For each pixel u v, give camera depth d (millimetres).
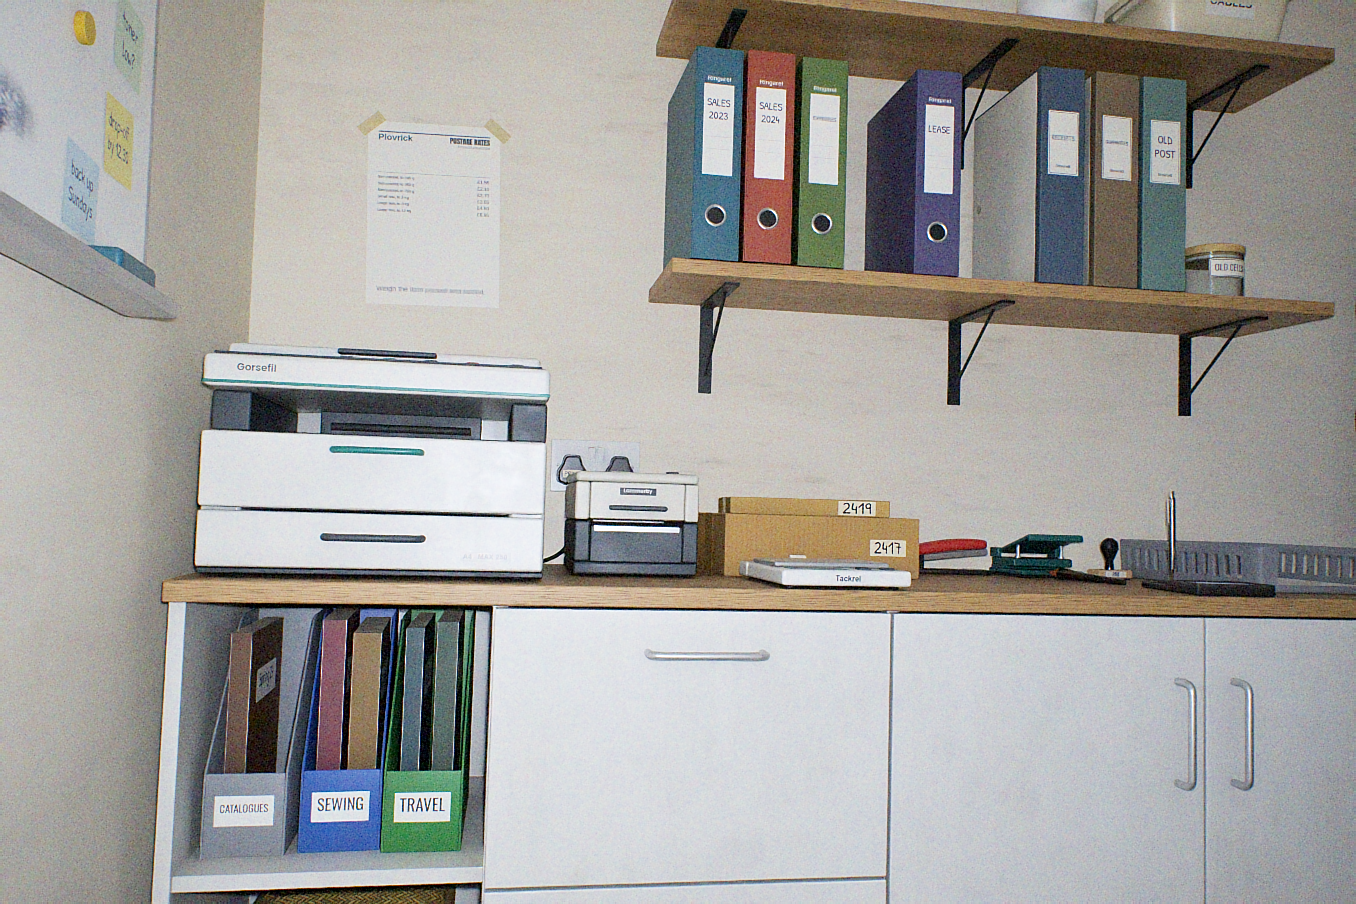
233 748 1303
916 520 1599
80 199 955
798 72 1619
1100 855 1360
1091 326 1892
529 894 1237
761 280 1592
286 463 1247
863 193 1864
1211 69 1803
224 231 1509
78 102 945
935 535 1858
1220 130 1990
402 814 1301
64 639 996
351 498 1258
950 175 1629
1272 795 1405
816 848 1297
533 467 1296
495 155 1757
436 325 1728
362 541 1235
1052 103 1666
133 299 986
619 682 1266
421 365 1280
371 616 1553
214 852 1263
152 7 1131
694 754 1277
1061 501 1901
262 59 1702
